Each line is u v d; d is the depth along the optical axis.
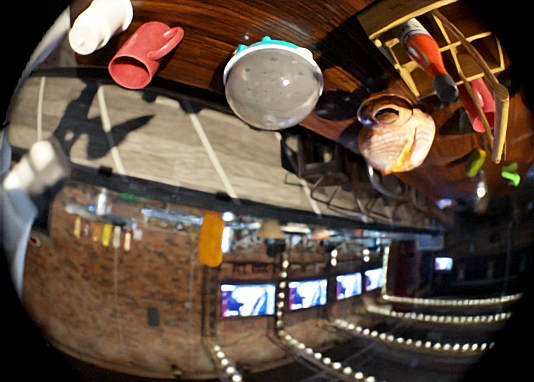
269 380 3.555
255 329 4.355
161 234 3.766
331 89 0.358
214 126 1.613
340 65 0.289
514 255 3.644
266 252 4.799
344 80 0.325
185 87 1.505
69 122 0.909
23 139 0.564
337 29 0.214
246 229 3.972
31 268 1.529
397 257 8.749
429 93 0.218
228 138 1.664
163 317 3.318
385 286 7.821
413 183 0.838
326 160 2.256
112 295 2.823
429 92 0.217
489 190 0.720
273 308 4.509
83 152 0.991
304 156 1.456
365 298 6.854
